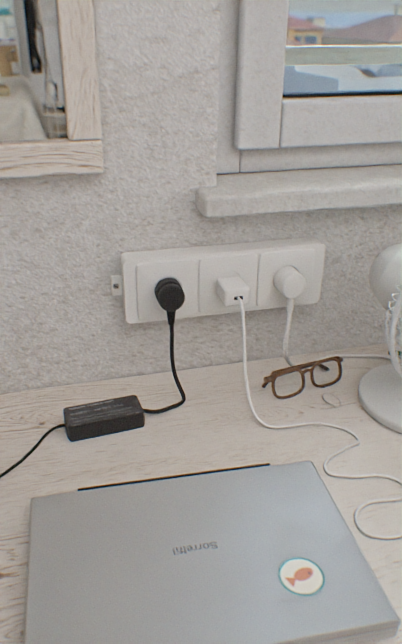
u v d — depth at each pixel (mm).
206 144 777
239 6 757
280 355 960
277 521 615
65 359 866
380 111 852
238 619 516
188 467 722
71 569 561
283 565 566
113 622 513
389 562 600
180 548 583
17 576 582
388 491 689
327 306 940
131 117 739
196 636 502
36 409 824
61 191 758
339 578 554
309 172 875
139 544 588
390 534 632
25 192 747
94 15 679
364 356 948
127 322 864
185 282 818
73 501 638
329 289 926
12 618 542
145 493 649
